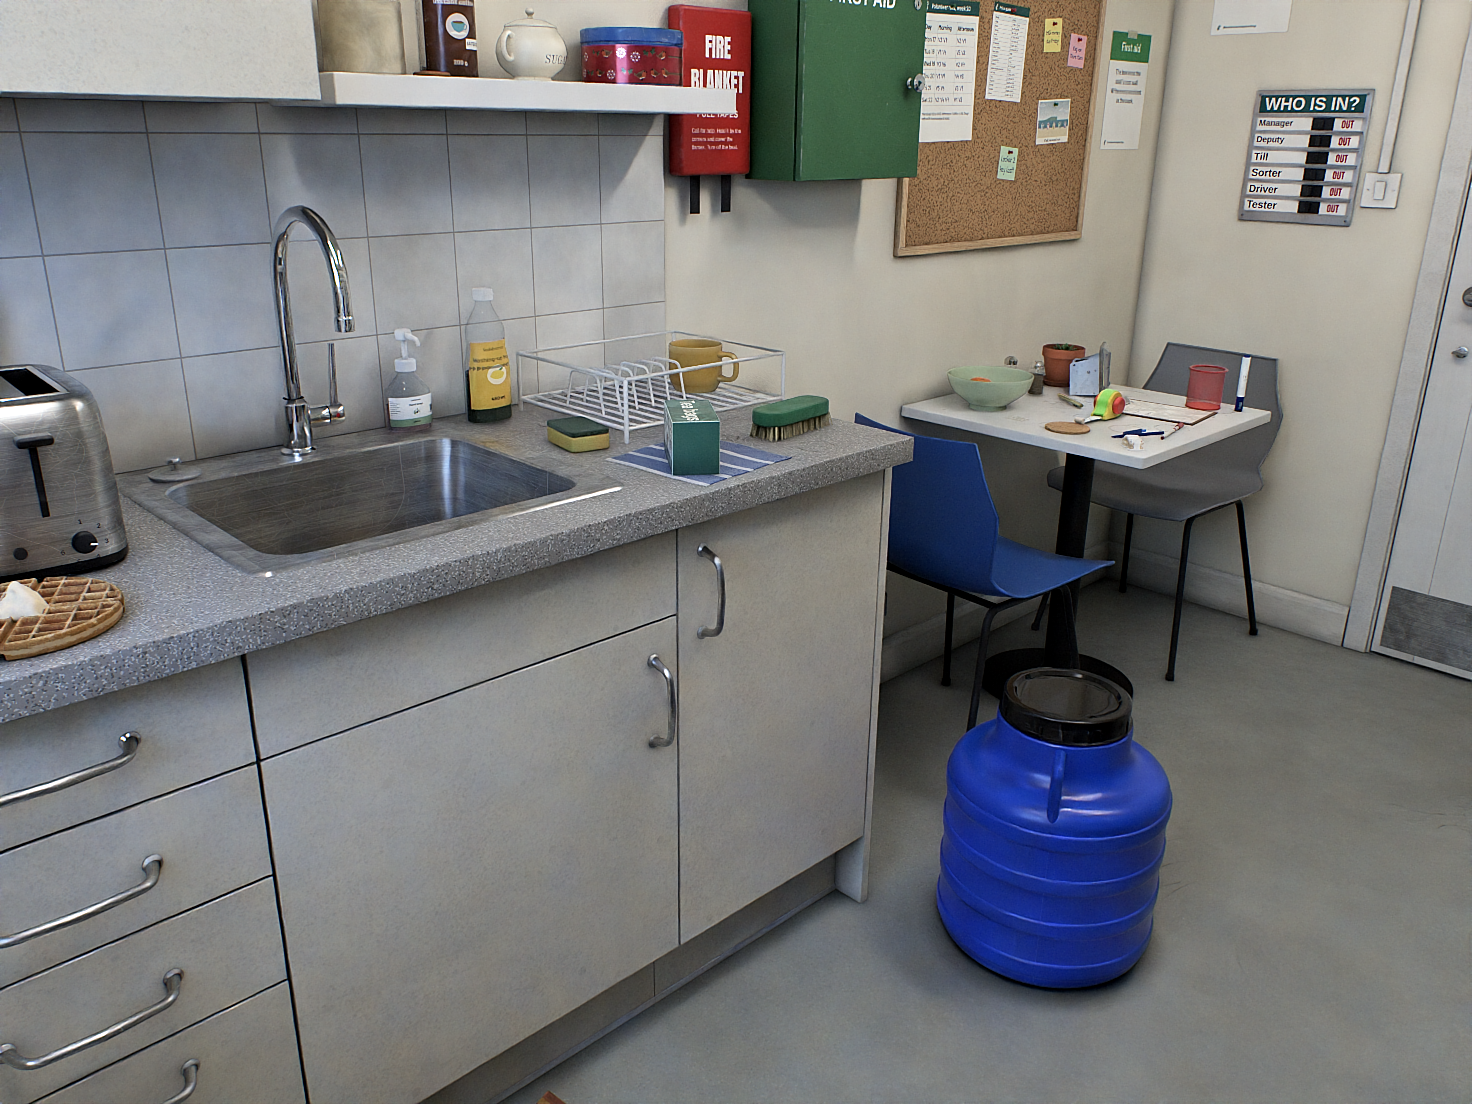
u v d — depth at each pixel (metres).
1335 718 2.916
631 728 1.646
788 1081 1.785
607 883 1.693
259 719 1.246
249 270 1.680
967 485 2.298
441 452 1.836
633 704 1.637
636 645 1.612
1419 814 2.508
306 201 1.712
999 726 1.986
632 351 2.211
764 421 1.830
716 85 2.149
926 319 2.835
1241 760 2.715
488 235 1.935
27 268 1.487
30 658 1.067
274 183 1.673
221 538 1.373
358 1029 1.443
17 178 1.455
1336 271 3.123
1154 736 2.818
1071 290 3.265
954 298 2.893
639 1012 1.918
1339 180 3.060
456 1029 1.558
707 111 1.934
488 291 1.867
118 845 1.174
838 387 2.669
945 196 2.750
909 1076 1.797
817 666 1.914
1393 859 2.351
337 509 1.742
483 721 1.459
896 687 3.048
